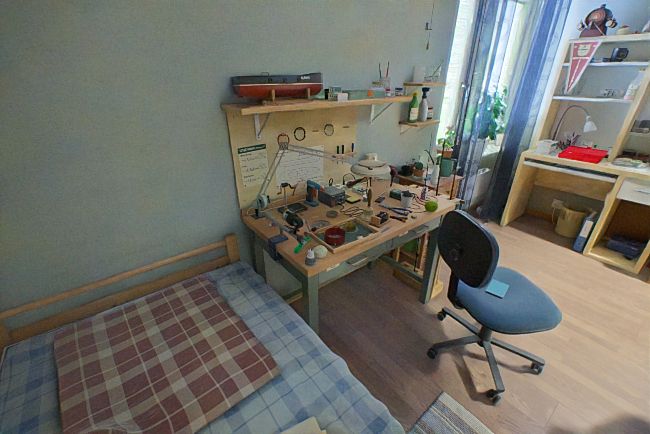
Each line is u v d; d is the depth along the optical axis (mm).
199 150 1295
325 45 1492
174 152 1236
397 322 1848
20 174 973
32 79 915
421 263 2267
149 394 860
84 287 1171
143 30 1036
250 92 1199
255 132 1413
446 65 2165
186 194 1328
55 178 1031
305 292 1216
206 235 1458
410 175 2181
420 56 1947
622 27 2182
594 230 2426
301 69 1457
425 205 1544
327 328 1803
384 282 2199
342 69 1606
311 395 882
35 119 949
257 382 895
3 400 869
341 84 1637
